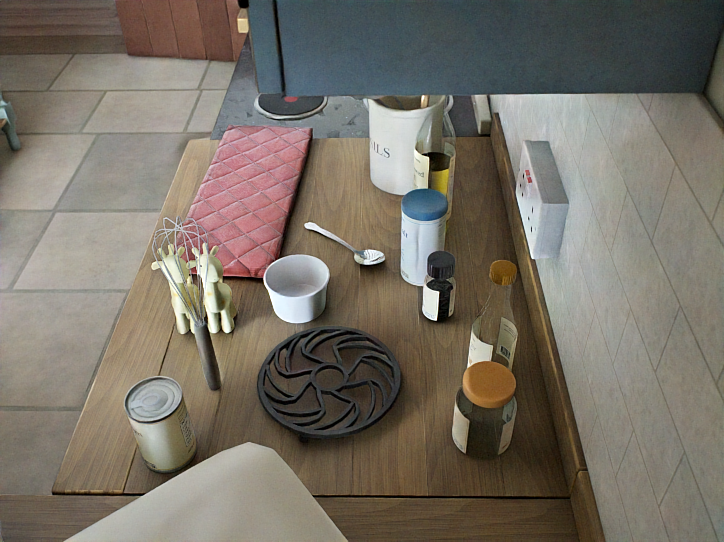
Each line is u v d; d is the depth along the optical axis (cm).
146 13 376.0
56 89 367.2
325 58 50.5
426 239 104.6
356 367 95.9
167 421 80.9
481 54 50.1
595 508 75.5
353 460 87.2
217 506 62.4
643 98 61.8
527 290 106.6
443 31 49.0
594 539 73.2
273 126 145.0
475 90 51.8
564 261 88.8
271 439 89.7
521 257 111.2
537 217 88.3
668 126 56.4
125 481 85.8
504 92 51.9
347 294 109.6
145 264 116.0
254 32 49.5
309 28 49.1
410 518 81.2
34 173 307.7
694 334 51.7
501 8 47.9
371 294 109.5
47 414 209.4
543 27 48.7
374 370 98.0
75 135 331.4
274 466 66.5
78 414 209.2
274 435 90.2
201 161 139.3
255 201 125.5
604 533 72.9
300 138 141.1
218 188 128.9
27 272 258.2
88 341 231.5
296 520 61.5
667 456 56.7
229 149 138.5
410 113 117.8
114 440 90.1
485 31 49.0
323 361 96.4
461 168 135.5
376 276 112.7
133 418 80.0
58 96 361.3
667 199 56.6
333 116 153.3
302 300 101.6
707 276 49.7
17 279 255.6
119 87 367.6
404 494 83.5
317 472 86.0
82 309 243.0
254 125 151.1
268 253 113.7
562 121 89.7
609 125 71.1
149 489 84.7
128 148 321.9
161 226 123.7
